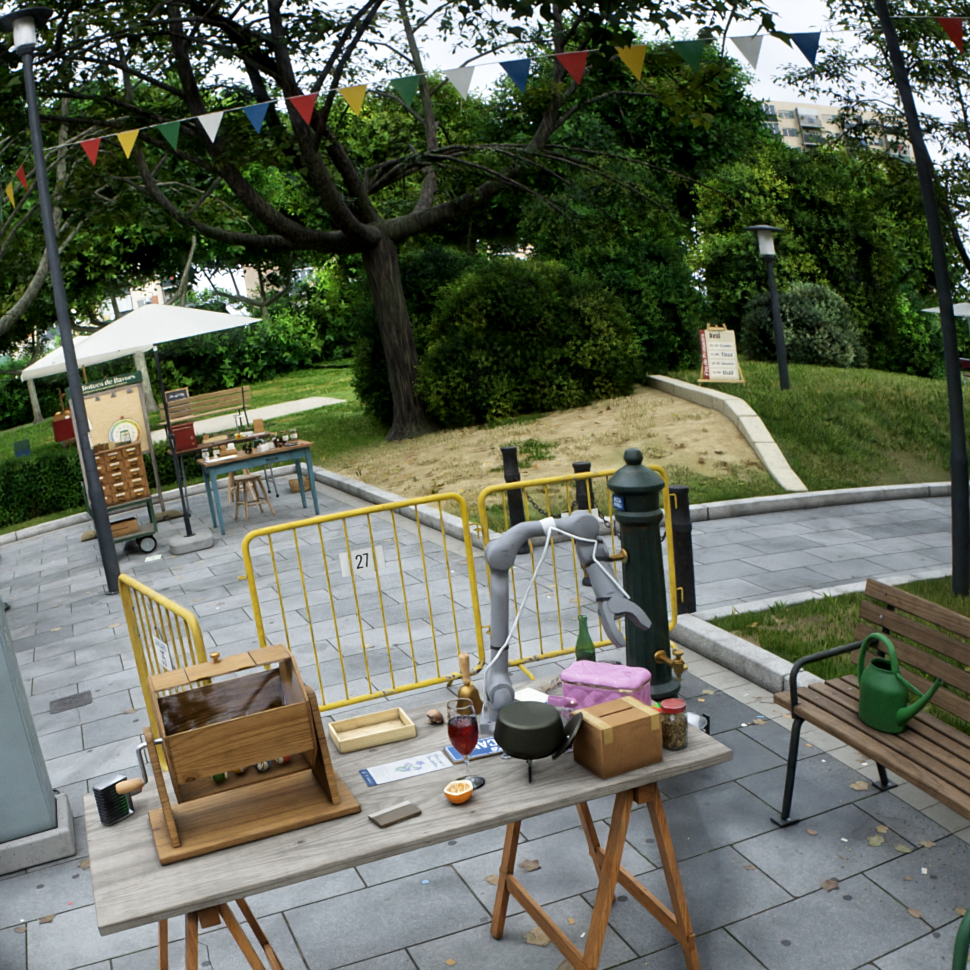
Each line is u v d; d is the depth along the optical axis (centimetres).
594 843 305.8
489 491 437.6
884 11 325.8
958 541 494.9
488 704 257.5
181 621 692.4
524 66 459.2
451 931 318.7
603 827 360.5
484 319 1153.3
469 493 878.7
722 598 578.8
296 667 217.1
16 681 375.9
